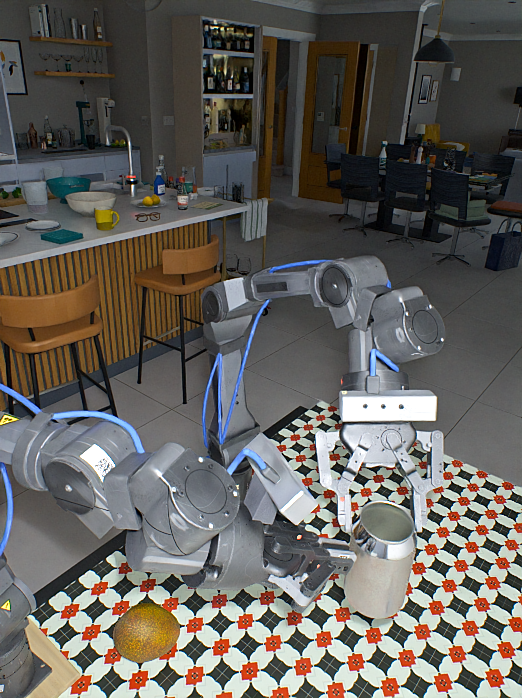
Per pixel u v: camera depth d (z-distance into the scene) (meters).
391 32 6.651
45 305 1.965
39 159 4.960
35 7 4.803
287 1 6.486
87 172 5.337
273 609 0.824
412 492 0.568
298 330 3.755
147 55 5.268
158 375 3.121
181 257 2.544
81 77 5.489
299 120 7.615
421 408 0.504
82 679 0.718
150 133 5.607
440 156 6.610
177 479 0.379
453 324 3.952
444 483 1.100
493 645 0.784
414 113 10.169
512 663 0.760
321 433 0.578
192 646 0.765
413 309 0.540
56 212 2.754
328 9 7.028
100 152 5.353
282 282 0.691
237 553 0.430
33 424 0.442
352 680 0.730
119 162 5.592
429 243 5.958
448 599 0.851
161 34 5.313
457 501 1.053
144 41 5.231
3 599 0.642
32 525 2.059
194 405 2.851
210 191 3.722
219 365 0.874
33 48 5.033
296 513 0.421
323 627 0.800
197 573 0.437
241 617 0.809
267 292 0.724
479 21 7.957
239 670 0.737
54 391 2.793
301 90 7.438
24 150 5.098
